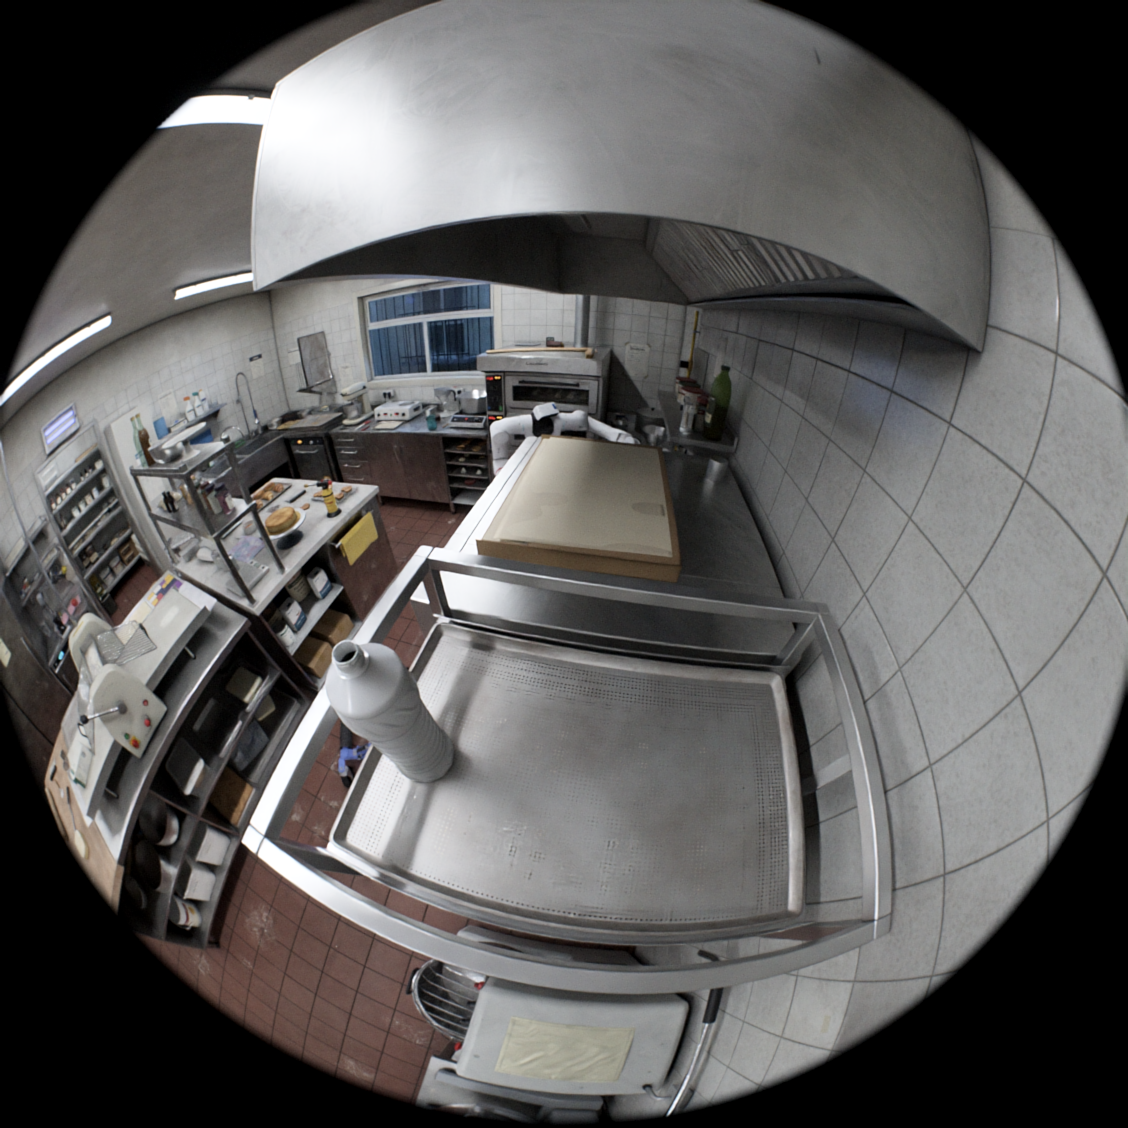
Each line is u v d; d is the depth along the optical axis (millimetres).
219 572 1356
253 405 3059
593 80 116
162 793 504
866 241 159
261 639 1446
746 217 190
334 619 1954
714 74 83
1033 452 111
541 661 542
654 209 206
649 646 573
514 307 2684
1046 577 97
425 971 471
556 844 322
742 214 189
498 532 719
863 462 457
